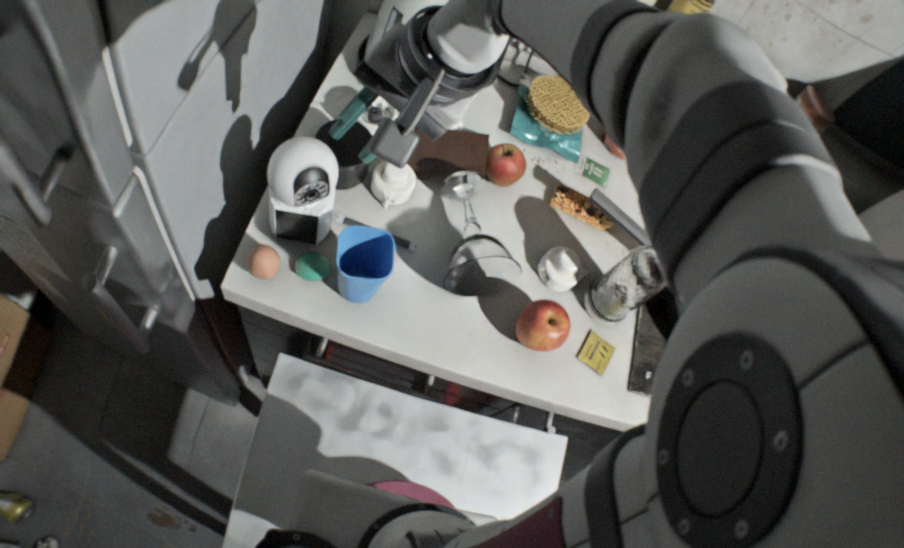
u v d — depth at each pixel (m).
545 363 0.712
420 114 0.317
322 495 0.417
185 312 0.722
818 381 0.057
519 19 0.219
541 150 0.861
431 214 0.765
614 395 0.715
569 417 0.810
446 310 0.712
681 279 0.114
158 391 1.356
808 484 0.054
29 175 0.297
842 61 0.749
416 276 0.722
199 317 0.804
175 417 1.341
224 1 0.471
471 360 0.691
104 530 1.122
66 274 0.722
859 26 0.690
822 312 0.060
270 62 0.709
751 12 0.759
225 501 1.280
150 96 0.410
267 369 1.098
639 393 0.719
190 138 0.541
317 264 0.674
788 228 0.083
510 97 0.894
